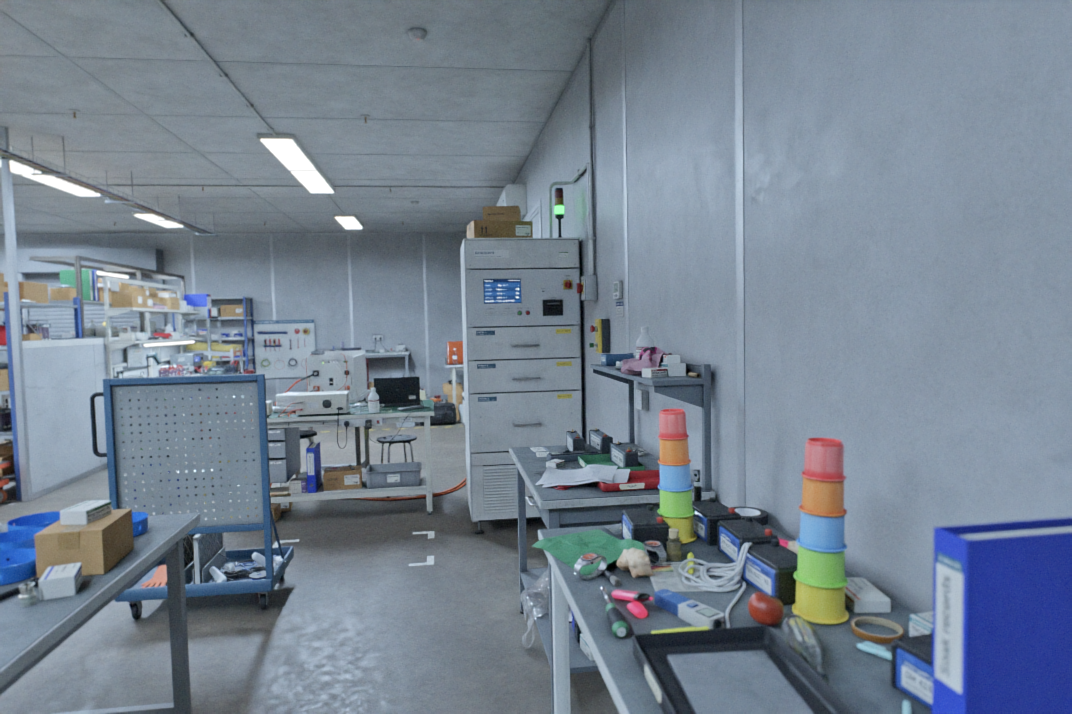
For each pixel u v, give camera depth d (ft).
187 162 22.156
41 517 6.833
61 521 5.582
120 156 21.210
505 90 15.960
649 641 3.965
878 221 4.808
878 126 4.777
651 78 9.674
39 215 31.521
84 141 19.454
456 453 23.886
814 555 4.313
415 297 40.307
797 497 6.020
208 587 10.607
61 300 21.880
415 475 16.234
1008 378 3.747
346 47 13.300
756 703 3.334
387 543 14.188
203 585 10.595
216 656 9.450
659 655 3.913
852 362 5.159
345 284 39.725
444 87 15.667
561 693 6.270
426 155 21.893
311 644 9.746
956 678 2.721
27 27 12.126
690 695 3.418
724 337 7.460
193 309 29.578
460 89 15.824
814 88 5.562
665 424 5.888
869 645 3.906
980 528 2.848
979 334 3.939
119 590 5.719
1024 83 3.591
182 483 10.570
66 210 30.383
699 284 8.127
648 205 9.981
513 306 14.354
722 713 3.256
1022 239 3.631
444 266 40.443
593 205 13.299
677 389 7.643
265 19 12.017
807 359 5.789
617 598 4.713
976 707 2.690
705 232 7.900
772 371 6.405
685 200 8.500
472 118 18.081
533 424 14.403
